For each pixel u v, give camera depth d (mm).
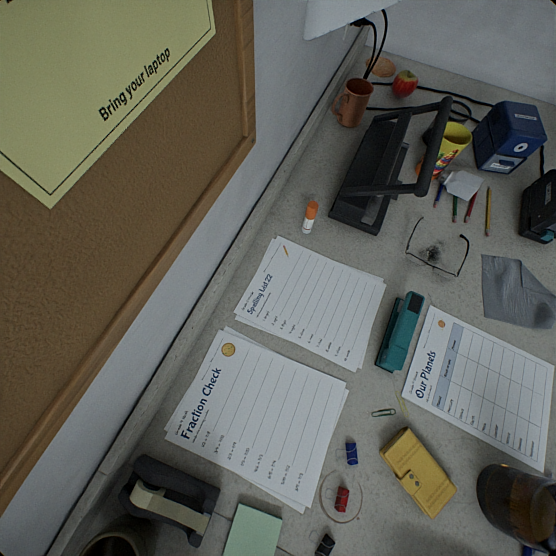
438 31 888
